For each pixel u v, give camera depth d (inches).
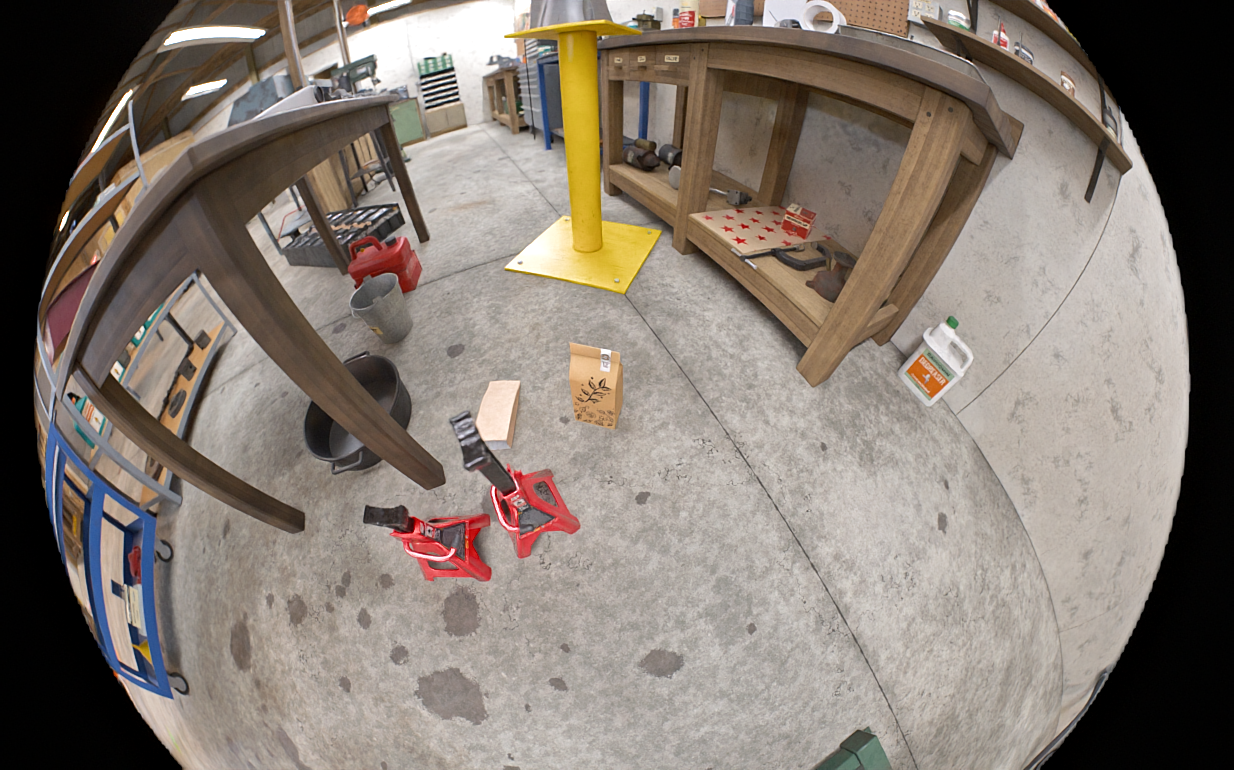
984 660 11.15
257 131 5.92
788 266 36.81
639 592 22.77
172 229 4.16
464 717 15.44
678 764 13.40
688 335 39.83
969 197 18.48
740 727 15.02
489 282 47.49
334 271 55.30
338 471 24.15
